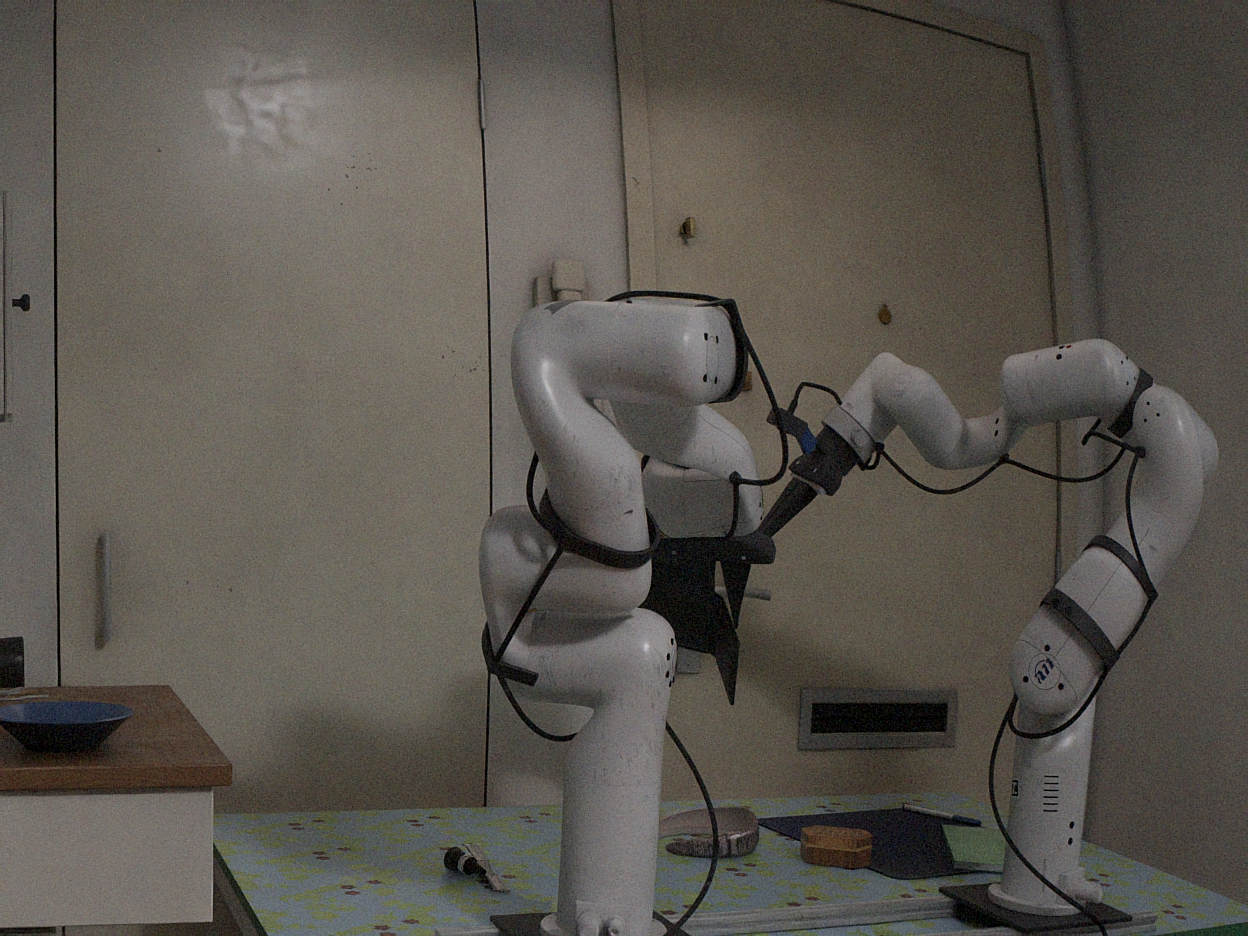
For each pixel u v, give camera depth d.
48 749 1.327
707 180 2.119
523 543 1.281
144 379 2.124
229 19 2.031
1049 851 1.391
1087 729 1.370
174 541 2.170
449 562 2.203
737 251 2.144
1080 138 2.136
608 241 2.129
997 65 2.104
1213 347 1.876
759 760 2.297
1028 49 2.089
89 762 1.279
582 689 1.340
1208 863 1.998
